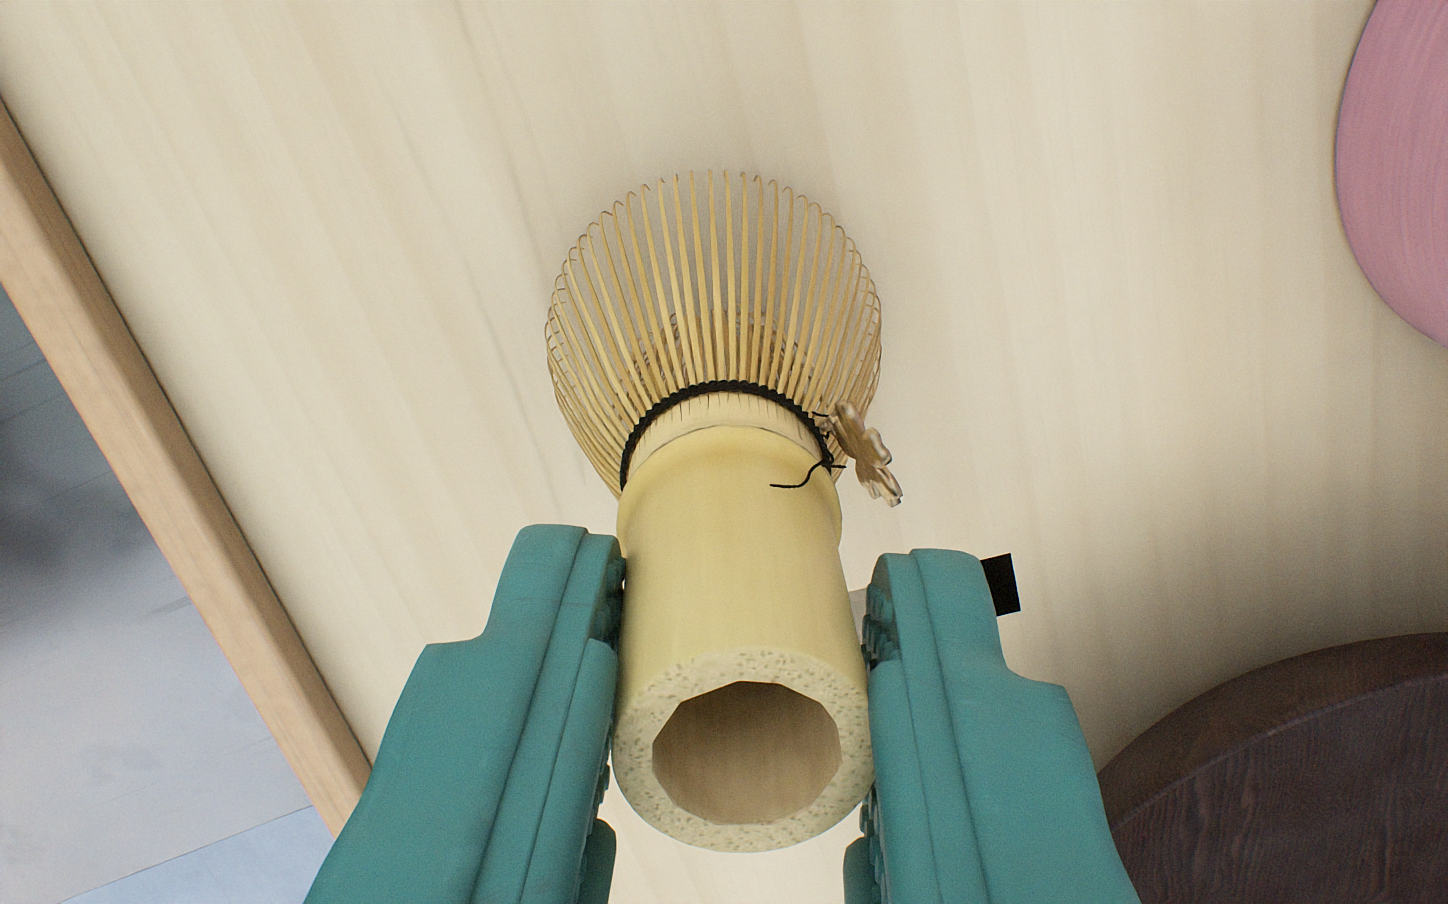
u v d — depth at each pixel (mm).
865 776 105
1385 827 268
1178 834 267
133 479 203
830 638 103
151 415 201
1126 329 209
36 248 184
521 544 116
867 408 180
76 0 177
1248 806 263
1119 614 239
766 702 123
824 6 181
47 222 185
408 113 186
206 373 206
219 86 183
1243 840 268
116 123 185
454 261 198
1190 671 246
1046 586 235
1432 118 166
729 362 153
